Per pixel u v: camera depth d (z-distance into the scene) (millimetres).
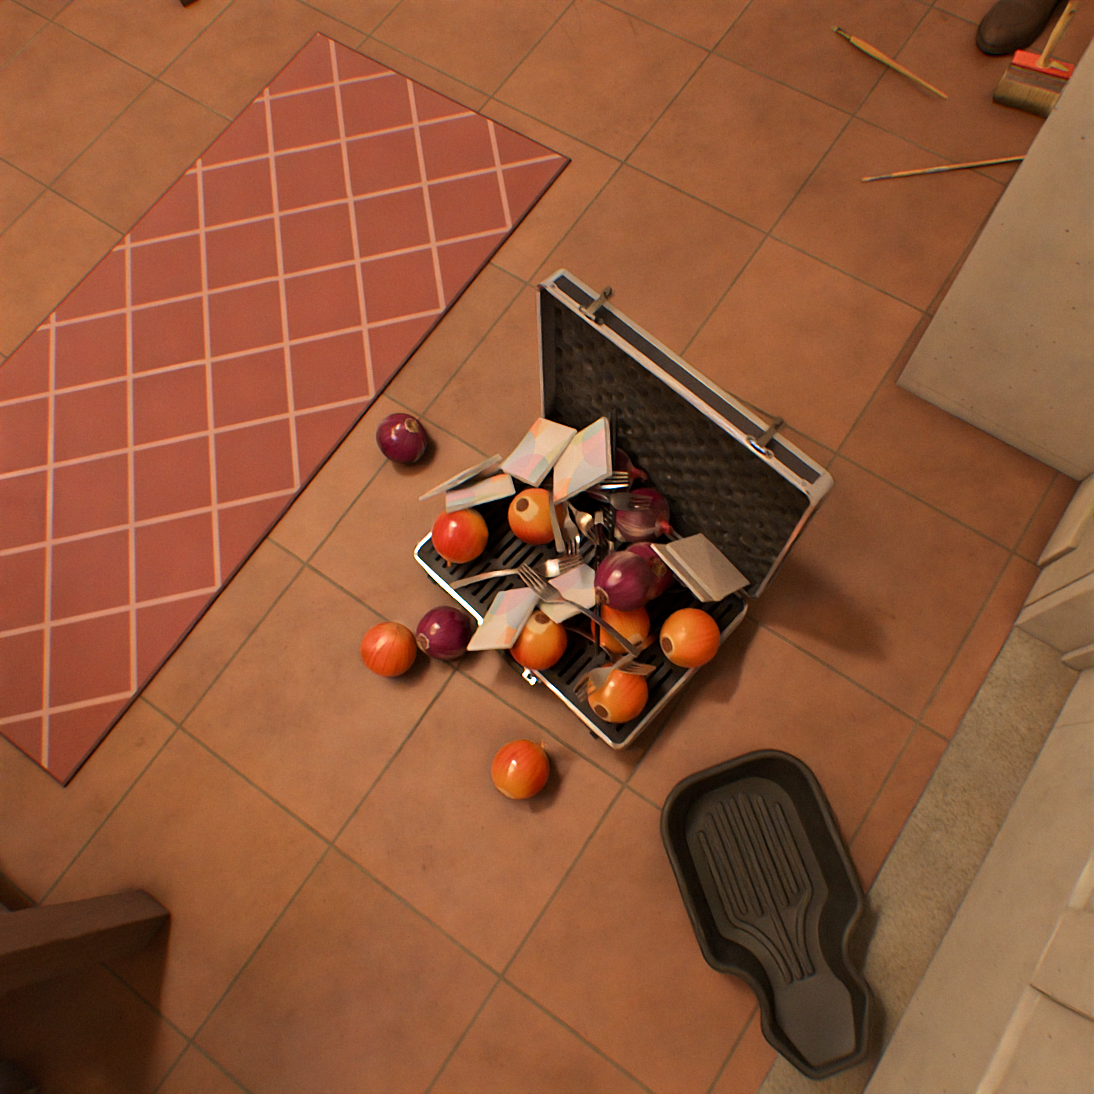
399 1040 963
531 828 1025
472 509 1026
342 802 1047
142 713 1096
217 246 1306
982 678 1048
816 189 1280
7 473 1207
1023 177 773
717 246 1260
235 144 1365
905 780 1017
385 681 1090
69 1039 983
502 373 1215
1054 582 1001
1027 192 784
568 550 1061
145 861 1039
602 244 1272
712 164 1305
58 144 1394
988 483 1123
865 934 969
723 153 1311
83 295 1292
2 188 1372
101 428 1220
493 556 1068
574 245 1275
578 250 1272
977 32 1336
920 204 1262
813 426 1163
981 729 1029
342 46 1415
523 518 999
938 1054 807
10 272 1321
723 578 995
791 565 1105
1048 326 912
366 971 987
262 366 1236
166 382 1237
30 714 1098
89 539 1168
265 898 1018
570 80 1372
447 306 1248
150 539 1163
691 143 1320
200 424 1213
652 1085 935
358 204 1314
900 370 1181
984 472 1128
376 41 1422
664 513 1008
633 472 1027
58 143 1394
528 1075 945
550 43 1399
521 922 994
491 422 1193
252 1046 970
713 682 1065
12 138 1403
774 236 1259
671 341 1215
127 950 971
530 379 1210
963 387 1090
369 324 1247
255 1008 982
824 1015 906
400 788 1048
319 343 1242
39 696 1104
